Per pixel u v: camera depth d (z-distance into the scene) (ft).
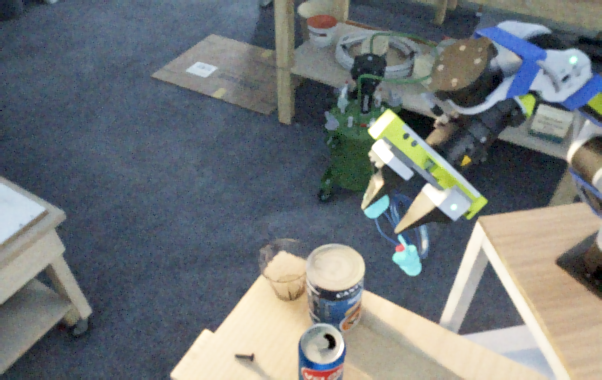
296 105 8.366
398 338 2.545
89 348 5.141
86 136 7.738
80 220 6.446
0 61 9.433
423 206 1.952
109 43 9.949
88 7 11.192
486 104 1.653
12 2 10.626
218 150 7.493
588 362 2.724
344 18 8.262
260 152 7.460
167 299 5.576
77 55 9.596
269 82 8.848
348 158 6.127
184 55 9.551
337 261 2.446
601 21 4.806
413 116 8.142
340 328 2.514
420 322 2.613
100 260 5.973
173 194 6.800
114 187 6.899
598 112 1.849
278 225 6.390
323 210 6.587
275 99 8.455
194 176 7.068
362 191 6.852
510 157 7.391
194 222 6.425
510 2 5.134
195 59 9.440
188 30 10.365
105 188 6.884
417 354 2.465
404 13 10.978
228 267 5.901
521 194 6.819
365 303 2.696
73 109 8.271
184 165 7.240
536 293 3.049
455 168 1.795
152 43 9.950
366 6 11.240
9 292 3.896
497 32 1.675
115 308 5.489
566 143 5.970
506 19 10.653
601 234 3.009
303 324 2.602
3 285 3.822
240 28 10.434
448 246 6.146
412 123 8.002
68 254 6.038
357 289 2.376
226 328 2.583
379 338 2.527
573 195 6.074
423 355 2.478
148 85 8.813
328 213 6.547
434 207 1.908
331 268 2.413
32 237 3.895
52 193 6.811
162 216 6.501
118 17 10.815
